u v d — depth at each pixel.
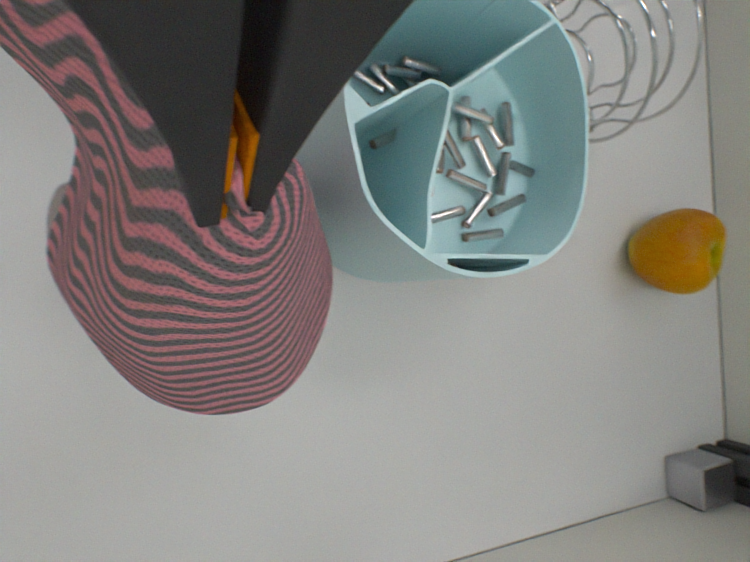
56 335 0.305
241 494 0.342
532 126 0.336
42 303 0.302
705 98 0.501
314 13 0.057
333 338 0.365
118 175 0.129
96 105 0.124
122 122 0.115
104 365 0.314
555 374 0.435
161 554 0.325
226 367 0.185
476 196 0.331
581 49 0.446
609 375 0.456
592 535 0.424
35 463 0.301
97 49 0.113
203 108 0.062
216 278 0.112
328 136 0.252
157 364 0.183
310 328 0.227
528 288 0.425
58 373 0.305
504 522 0.416
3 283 0.295
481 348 0.409
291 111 0.069
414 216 0.263
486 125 0.324
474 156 0.330
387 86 0.355
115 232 0.135
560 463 0.436
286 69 0.062
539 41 0.295
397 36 0.320
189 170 0.072
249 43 0.067
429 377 0.392
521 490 0.422
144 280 0.128
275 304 0.158
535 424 0.427
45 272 0.303
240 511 0.342
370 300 0.376
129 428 0.318
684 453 0.482
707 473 0.448
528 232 0.317
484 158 0.323
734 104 0.481
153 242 0.114
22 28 0.132
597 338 0.451
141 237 0.119
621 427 0.461
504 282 0.417
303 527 0.357
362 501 0.373
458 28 0.312
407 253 0.253
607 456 0.455
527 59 0.311
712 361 0.503
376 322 0.377
